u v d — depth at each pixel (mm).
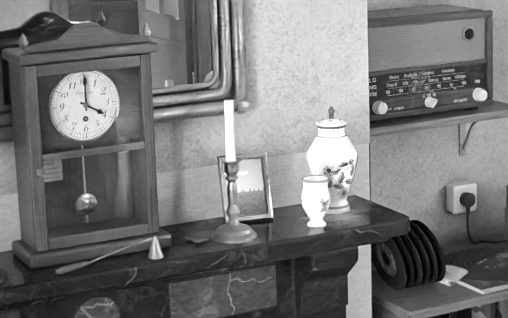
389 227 2867
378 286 3359
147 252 2685
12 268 2594
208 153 2921
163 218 2894
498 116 3473
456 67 3432
